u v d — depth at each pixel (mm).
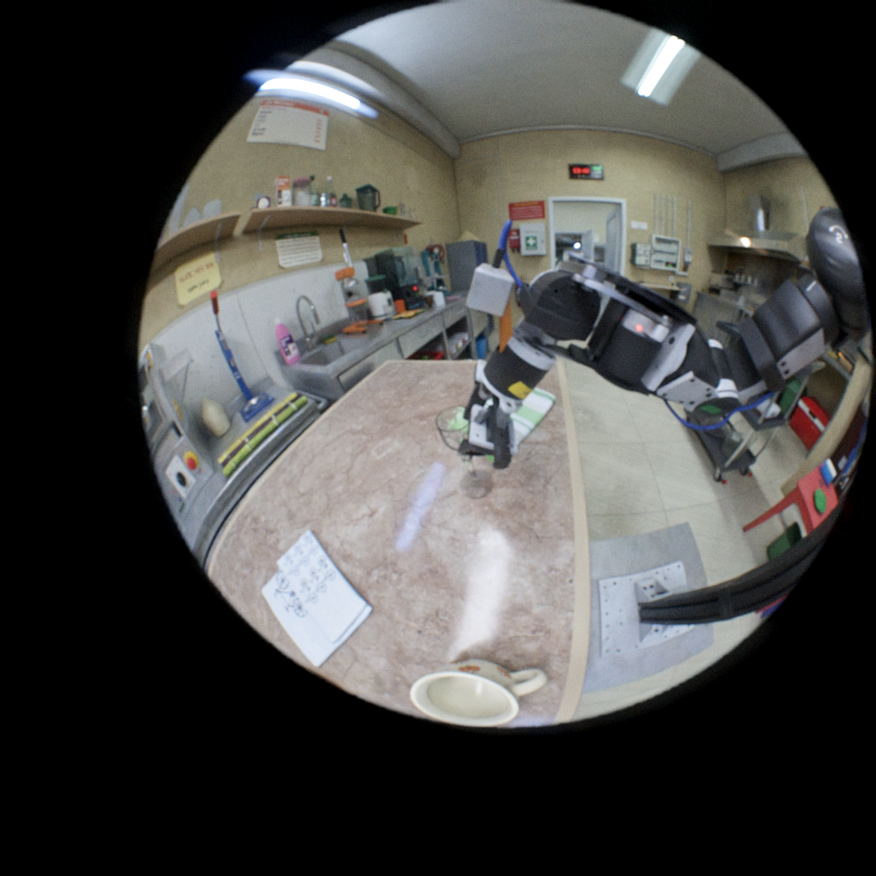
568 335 157
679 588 189
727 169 1018
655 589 213
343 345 966
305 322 829
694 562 234
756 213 882
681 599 109
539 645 86
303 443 367
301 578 96
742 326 122
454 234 2575
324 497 252
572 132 1651
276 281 608
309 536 165
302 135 340
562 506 261
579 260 142
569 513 248
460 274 2547
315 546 154
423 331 1165
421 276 1604
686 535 313
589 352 177
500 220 2553
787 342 68
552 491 286
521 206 2393
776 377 88
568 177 2046
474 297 114
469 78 742
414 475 324
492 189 2328
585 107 1150
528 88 932
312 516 209
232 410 391
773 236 714
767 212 740
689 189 1597
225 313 356
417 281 1598
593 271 116
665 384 160
